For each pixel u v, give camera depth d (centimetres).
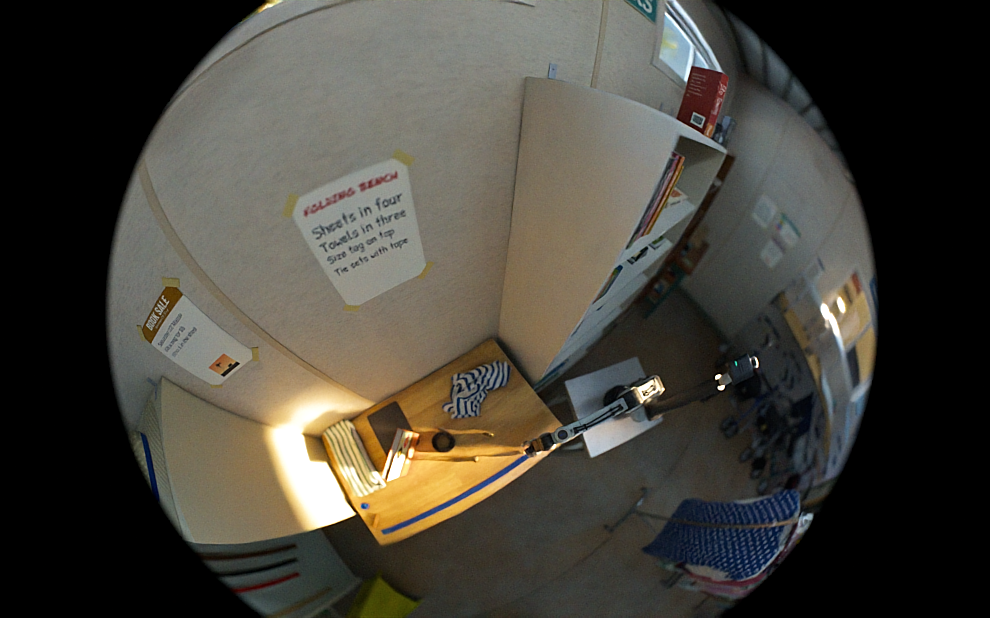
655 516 88.0
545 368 89.6
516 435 91.0
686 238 138.0
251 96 9.0
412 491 75.2
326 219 32.1
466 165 41.4
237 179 16.2
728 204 140.6
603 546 105.5
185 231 12.3
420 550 105.3
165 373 14.4
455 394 98.8
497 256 70.8
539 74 30.5
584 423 58.2
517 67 27.7
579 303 55.1
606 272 43.4
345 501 67.4
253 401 43.8
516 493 136.2
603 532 113.2
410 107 26.4
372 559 93.1
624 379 108.4
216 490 14.8
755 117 57.5
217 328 25.9
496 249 67.9
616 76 35.9
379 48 15.4
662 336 209.5
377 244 42.9
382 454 82.7
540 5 15.3
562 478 141.9
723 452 134.2
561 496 133.9
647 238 51.3
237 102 7.9
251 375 39.1
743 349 179.1
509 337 106.0
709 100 24.5
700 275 208.8
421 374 100.2
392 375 85.3
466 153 39.1
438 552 105.9
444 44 19.2
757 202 108.5
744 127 76.4
